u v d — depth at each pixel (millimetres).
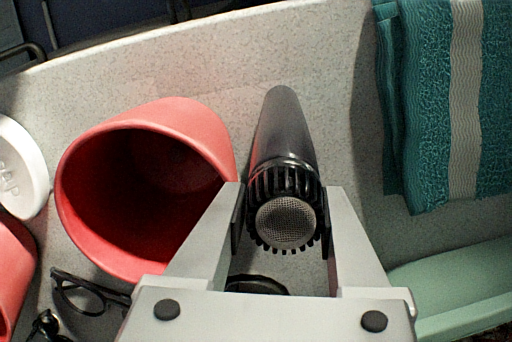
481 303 243
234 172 238
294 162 169
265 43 279
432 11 239
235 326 89
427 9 239
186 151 307
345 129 303
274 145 186
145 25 777
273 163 169
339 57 280
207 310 94
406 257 349
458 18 238
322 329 88
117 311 397
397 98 272
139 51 286
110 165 285
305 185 156
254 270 363
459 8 235
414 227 336
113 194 284
